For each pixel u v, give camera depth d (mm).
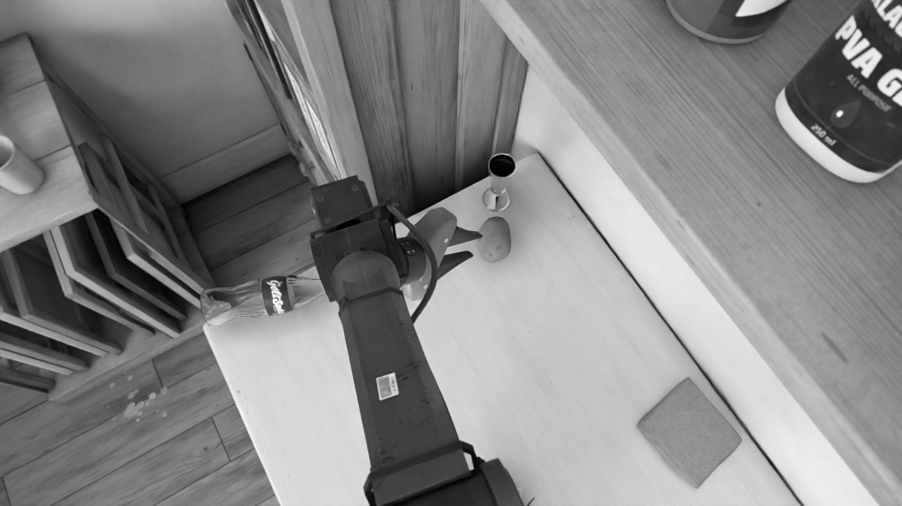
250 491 1485
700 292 657
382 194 854
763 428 679
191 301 1513
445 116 780
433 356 736
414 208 964
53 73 1189
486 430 703
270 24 783
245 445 1527
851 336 257
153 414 1553
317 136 985
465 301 764
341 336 744
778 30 323
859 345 256
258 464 1510
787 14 327
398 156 787
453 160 901
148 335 1546
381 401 327
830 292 265
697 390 712
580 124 318
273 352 735
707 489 681
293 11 487
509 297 766
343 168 732
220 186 1813
